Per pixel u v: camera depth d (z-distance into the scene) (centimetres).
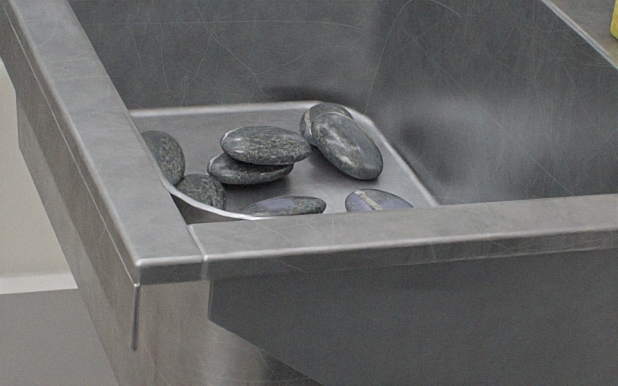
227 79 133.8
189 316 86.4
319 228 81.9
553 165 109.8
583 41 106.5
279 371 87.4
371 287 83.8
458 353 87.4
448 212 84.7
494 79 117.1
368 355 85.7
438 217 84.1
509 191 115.1
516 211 85.5
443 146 124.1
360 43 134.6
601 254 87.5
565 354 89.8
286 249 79.9
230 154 122.3
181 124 131.9
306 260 80.3
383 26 133.0
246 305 82.0
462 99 121.4
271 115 134.9
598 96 104.9
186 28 131.1
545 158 110.8
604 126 104.2
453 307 86.0
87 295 106.8
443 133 124.1
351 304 83.9
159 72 131.8
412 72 128.9
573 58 107.6
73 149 87.9
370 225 82.7
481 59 118.9
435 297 85.3
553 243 84.5
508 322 87.6
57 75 93.4
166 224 80.7
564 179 108.6
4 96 198.1
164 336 88.8
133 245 78.7
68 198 89.7
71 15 100.9
